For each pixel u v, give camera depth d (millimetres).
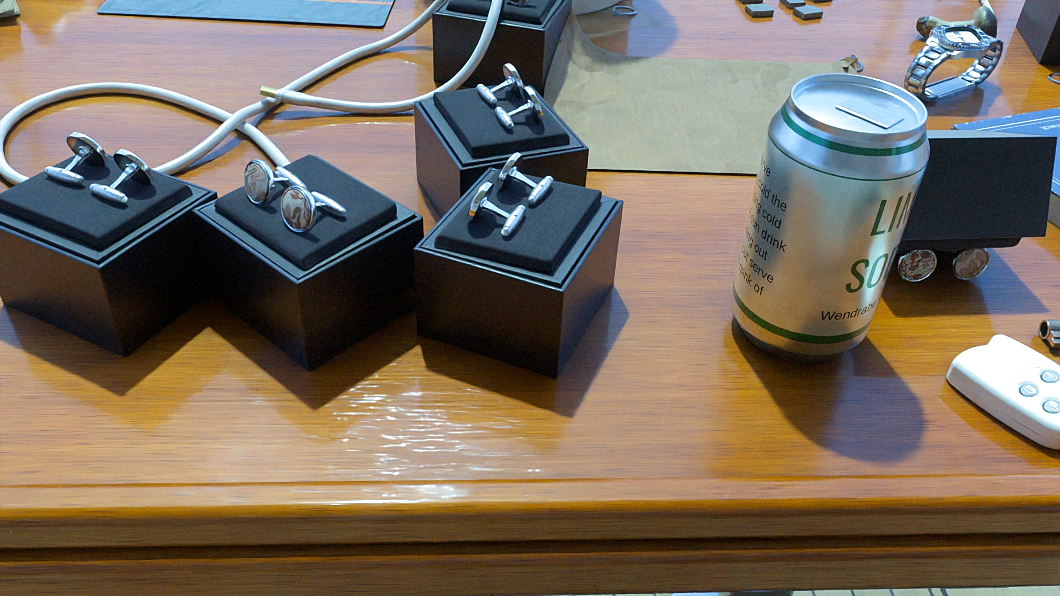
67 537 329
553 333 403
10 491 329
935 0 825
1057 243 523
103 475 365
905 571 361
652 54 707
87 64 654
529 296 396
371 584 350
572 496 338
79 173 431
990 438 400
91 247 396
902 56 723
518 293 398
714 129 612
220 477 366
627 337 443
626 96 645
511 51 623
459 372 419
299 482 340
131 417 390
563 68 648
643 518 338
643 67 684
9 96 611
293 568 342
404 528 335
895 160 362
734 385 420
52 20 712
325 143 579
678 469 379
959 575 365
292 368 417
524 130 481
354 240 408
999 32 771
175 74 647
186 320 440
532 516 335
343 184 431
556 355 409
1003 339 432
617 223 445
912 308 470
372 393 407
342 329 419
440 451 382
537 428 394
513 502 335
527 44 617
